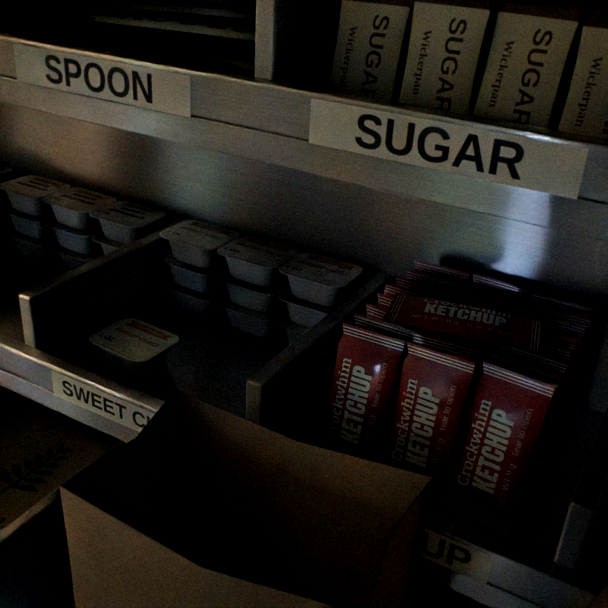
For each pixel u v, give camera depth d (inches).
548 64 12.72
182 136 14.87
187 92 14.39
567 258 19.93
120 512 15.81
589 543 16.59
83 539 14.40
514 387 15.89
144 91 14.89
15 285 25.84
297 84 13.61
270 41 13.65
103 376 19.73
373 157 13.00
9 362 20.86
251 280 22.90
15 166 29.32
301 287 21.98
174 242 23.74
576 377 21.09
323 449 15.83
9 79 16.65
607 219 11.46
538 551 16.28
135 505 16.19
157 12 17.65
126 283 23.46
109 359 21.43
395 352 17.08
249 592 12.87
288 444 16.20
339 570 17.11
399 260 22.46
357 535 16.44
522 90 12.97
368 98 12.93
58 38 18.54
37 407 32.69
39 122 27.74
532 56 12.82
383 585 14.31
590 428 20.41
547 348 17.22
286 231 24.10
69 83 15.79
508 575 15.04
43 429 30.57
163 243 24.55
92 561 14.56
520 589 15.02
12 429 30.45
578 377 21.06
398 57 14.01
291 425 19.14
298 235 23.93
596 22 12.25
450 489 16.91
